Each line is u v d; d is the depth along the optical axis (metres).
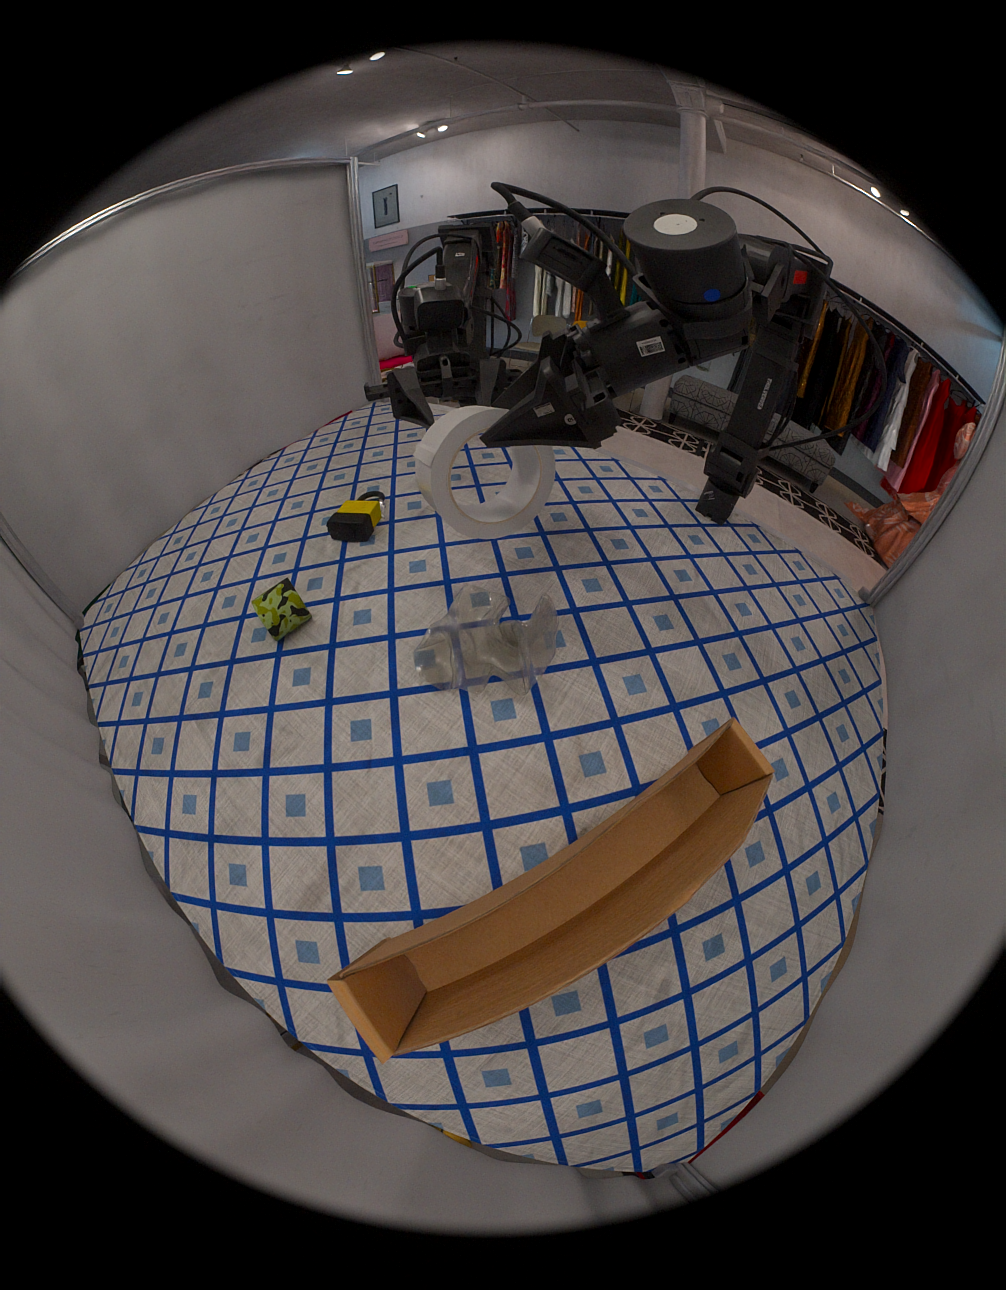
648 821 0.266
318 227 0.354
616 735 0.315
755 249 0.090
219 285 0.314
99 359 0.216
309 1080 0.103
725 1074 0.102
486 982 0.168
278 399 0.590
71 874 0.105
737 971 0.175
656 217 0.083
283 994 0.170
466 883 0.244
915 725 0.230
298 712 0.326
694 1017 0.156
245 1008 0.145
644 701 0.334
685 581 0.426
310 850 0.252
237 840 0.249
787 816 0.254
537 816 0.276
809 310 0.177
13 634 0.177
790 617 0.395
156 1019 0.066
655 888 0.184
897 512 1.698
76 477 0.299
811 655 0.360
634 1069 0.132
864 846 0.213
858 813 0.238
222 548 0.476
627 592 0.413
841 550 1.938
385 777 0.293
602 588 0.416
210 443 0.517
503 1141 0.084
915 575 0.298
